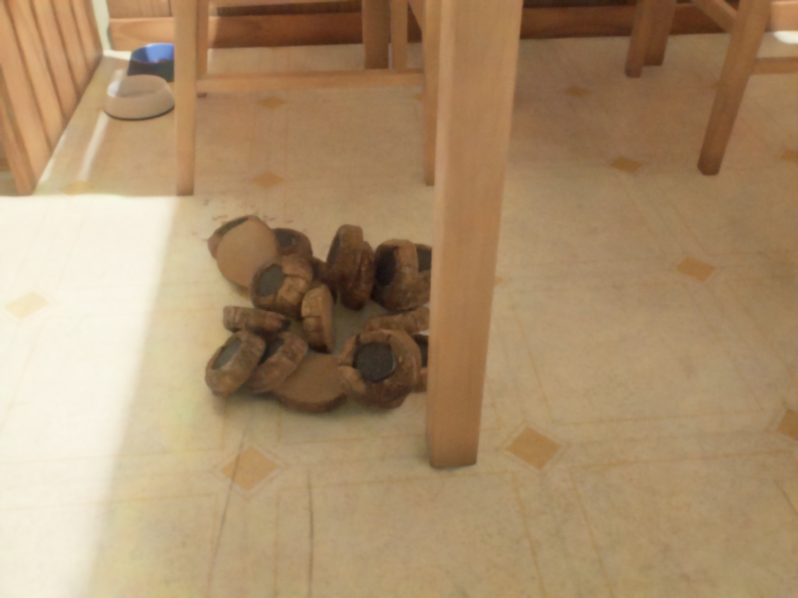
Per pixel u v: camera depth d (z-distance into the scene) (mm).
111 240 1181
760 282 1109
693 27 1863
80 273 1116
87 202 1265
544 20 1818
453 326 726
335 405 894
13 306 1057
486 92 590
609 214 1247
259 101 1567
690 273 1125
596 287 1098
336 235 1013
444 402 785
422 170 1353
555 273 1123
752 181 1331
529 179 1332
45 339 1005
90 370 961
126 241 1179
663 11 1649
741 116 1528
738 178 1339
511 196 1288
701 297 1082
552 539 776
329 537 776
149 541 772
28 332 1015
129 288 1089
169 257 1147
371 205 1263
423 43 1179
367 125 1487
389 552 764
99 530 782
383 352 883
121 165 1360
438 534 780
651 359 983
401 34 1568
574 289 1094
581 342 1007
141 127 1474
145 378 951
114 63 1714
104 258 1144
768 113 1539
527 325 1033
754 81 1660
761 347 1002
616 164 1375
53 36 1424
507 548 768
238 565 751
